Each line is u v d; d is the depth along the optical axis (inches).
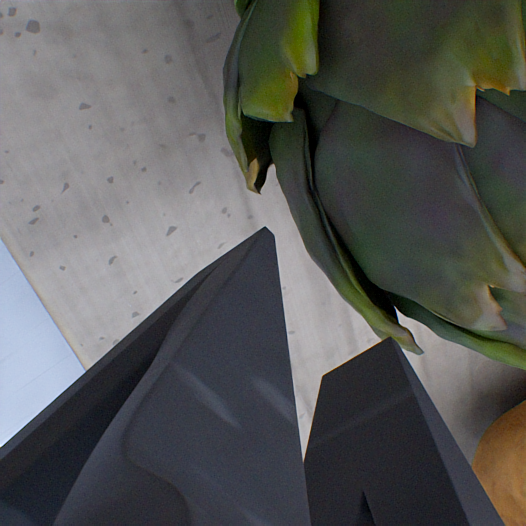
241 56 7.70
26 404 20.35
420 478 4.74
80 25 8.49
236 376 3.63
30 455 3.92
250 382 3.69
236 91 7.89
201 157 10.05
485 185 6.50
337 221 7.44
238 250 4.78
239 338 3.86
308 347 12.97
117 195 9.88
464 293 6.81
